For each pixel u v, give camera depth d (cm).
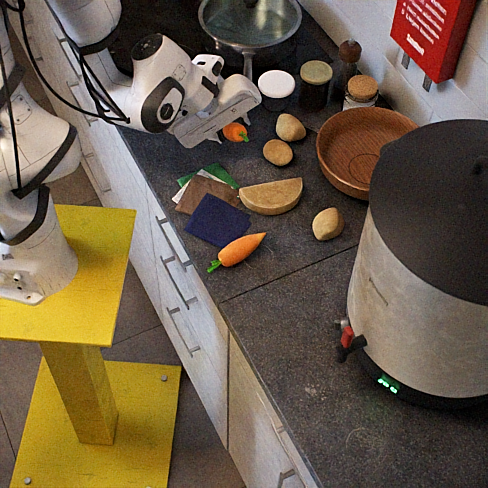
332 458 128.1
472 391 123.5
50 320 148.4
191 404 230.9
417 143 117.2
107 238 160.5
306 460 128.2
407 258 104.9
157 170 166.4
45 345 173.3
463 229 105.4
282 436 147.7
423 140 117.6
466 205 107.7
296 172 166.6
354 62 170.7
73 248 158.9
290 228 157.3
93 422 208.5
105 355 240.5
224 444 211.0
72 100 239.2
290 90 172.2
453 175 111.2
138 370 236.1
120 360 239.5
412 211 108.4
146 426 225.2
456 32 142.3
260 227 157.4
